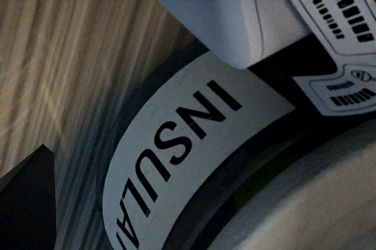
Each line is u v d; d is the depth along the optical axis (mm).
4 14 332
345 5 197
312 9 199
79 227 405
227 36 207
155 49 366
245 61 211
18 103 356
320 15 200
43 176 89
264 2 199
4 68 345
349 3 197
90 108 370
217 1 201
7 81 348
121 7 349
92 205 400
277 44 209
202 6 211
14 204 80
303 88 246
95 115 373
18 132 364
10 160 370
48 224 82
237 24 202
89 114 372
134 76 369
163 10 356
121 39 357
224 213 396
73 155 380
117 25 352
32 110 360
